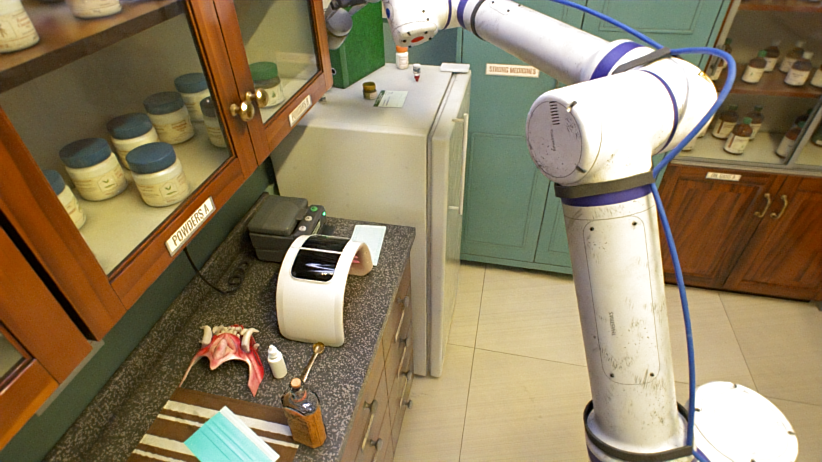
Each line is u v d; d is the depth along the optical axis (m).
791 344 2.122
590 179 0.569
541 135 0.593
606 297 0.609
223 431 0.914
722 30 1.624
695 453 0.637
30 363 0.473
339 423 0.930
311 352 1.065
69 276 0.503
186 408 0.961
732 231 2.086
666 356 0.631
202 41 0.671
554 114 0.559
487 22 0.895
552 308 2.319
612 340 0.625
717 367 2.035
